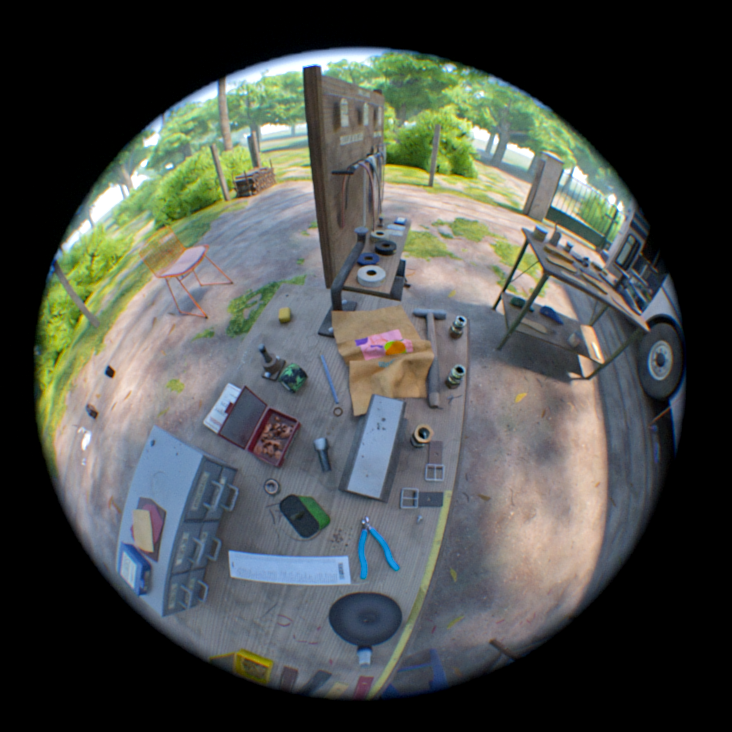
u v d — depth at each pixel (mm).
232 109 5084
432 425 502
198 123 5134
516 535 970
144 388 1465
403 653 240
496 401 1406
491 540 977
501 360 1568
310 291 721
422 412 518
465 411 516
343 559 363
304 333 633
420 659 601
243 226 2786
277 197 3396
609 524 835
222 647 209
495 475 1168
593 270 1025
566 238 3087
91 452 1123
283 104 6552
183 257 1600
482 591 820
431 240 2400
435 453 470
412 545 376
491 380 1485
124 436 1244
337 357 593
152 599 170
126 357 1638
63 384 1461
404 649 247
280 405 528
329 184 625
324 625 284
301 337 626
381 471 367
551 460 1176
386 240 1185
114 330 1860
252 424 456
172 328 1778
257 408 465
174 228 3325
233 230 2749
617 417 1268
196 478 318
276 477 446
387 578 342
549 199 2819
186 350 1646
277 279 2038
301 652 239
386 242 1173
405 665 582
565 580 719
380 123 769
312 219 2724
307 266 2125
